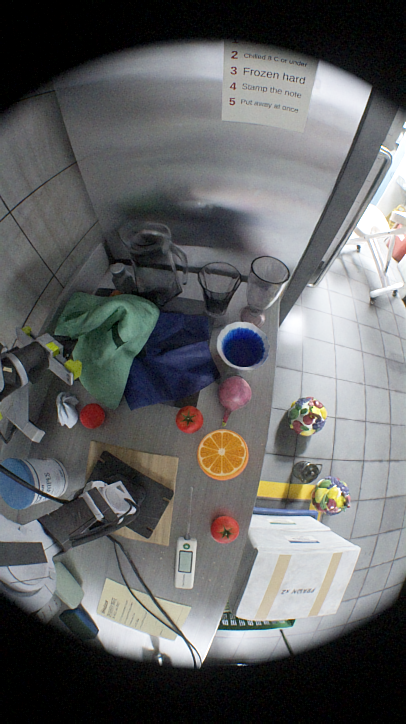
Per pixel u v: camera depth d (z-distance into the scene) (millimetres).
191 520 353
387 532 855
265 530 665
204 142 273
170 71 144
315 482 1080
